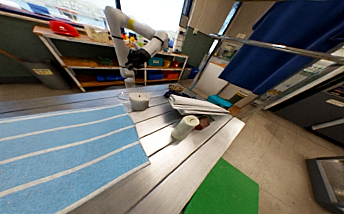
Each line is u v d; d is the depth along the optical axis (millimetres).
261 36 580
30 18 804
